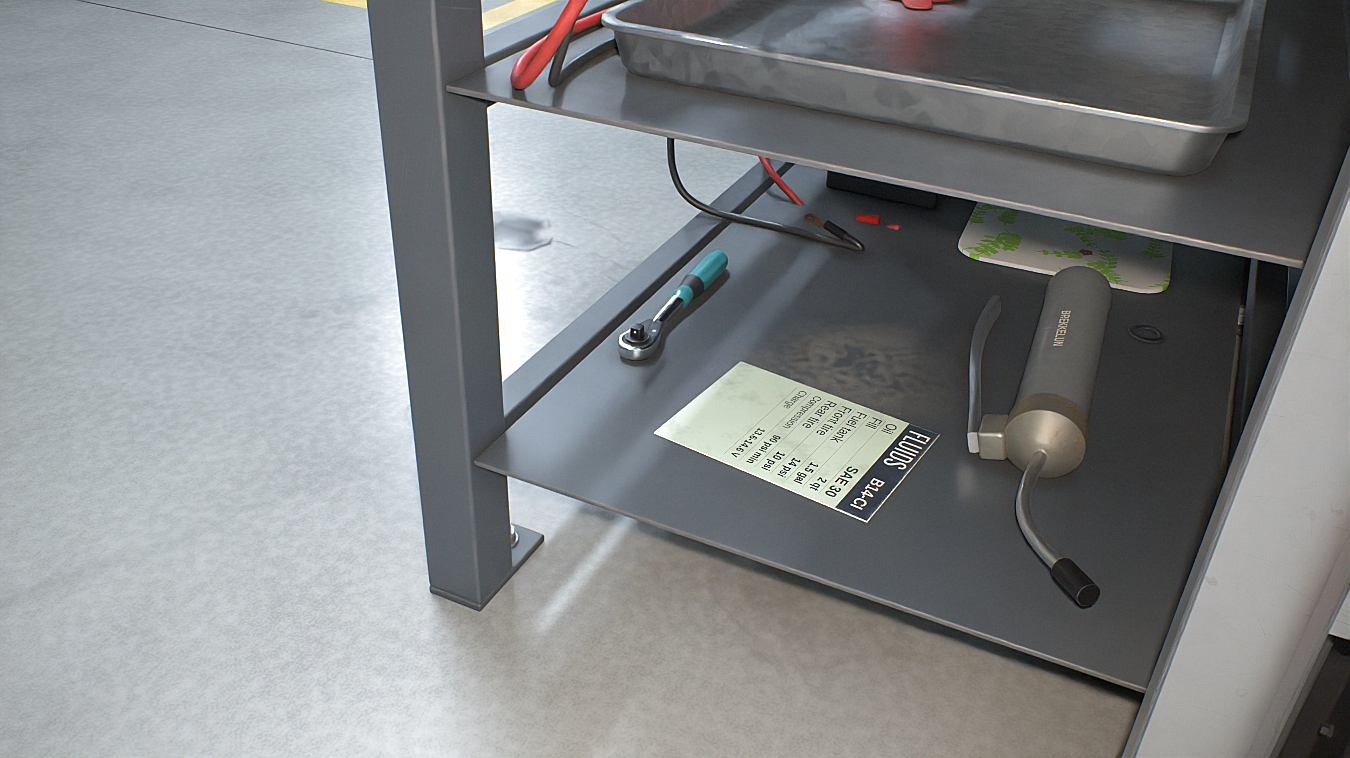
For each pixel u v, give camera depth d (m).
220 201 1.554
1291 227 0.549
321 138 1.765
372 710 0.823
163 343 1.238
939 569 0.750
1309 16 0.900
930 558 0.759
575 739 0.807
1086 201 0.567
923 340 1.004
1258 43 0.697
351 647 0.873
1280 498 0.516
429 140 0.701
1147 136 0.586
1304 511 0.514
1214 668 0.574
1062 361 0.873
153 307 1.303
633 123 0.638
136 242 1.440
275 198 1.569
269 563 0.949
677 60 0.682
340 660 0.862
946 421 0.898
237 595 0.916
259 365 1.207
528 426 0.871
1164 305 1.077
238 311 1.302
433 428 0.827
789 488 0.815
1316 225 0.553
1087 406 0.847
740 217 1.195
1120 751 0.816
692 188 1.653
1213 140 0.578
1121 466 0.855
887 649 0.892
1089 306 0.955
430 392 0.810
